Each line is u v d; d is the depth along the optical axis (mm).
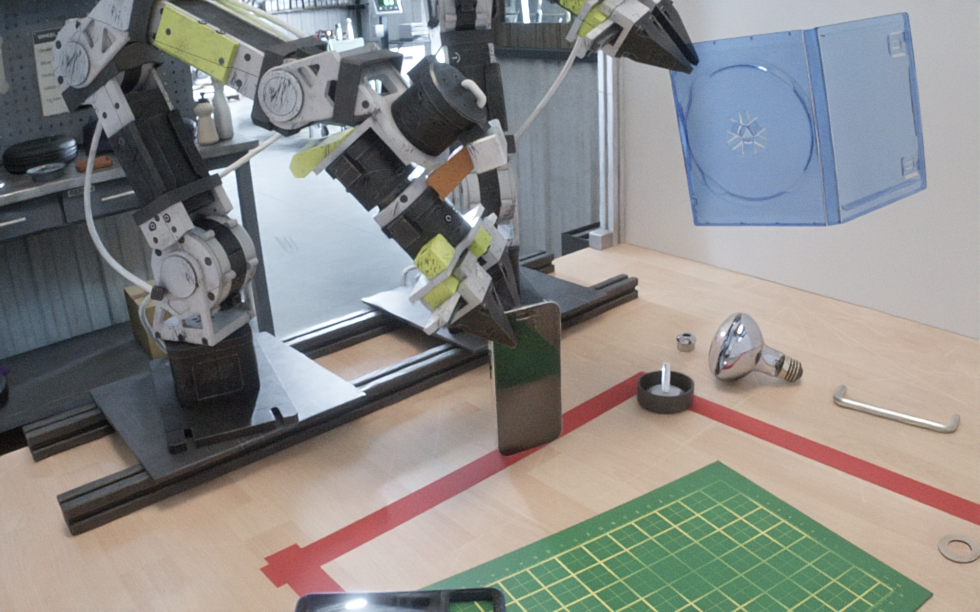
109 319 2944
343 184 650
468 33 932
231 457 735
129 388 824
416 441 779
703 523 630
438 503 681
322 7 12700
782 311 1036
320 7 12677
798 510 634
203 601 564
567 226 3258
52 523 650
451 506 676
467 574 588
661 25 694
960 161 878
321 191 5646
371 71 629
